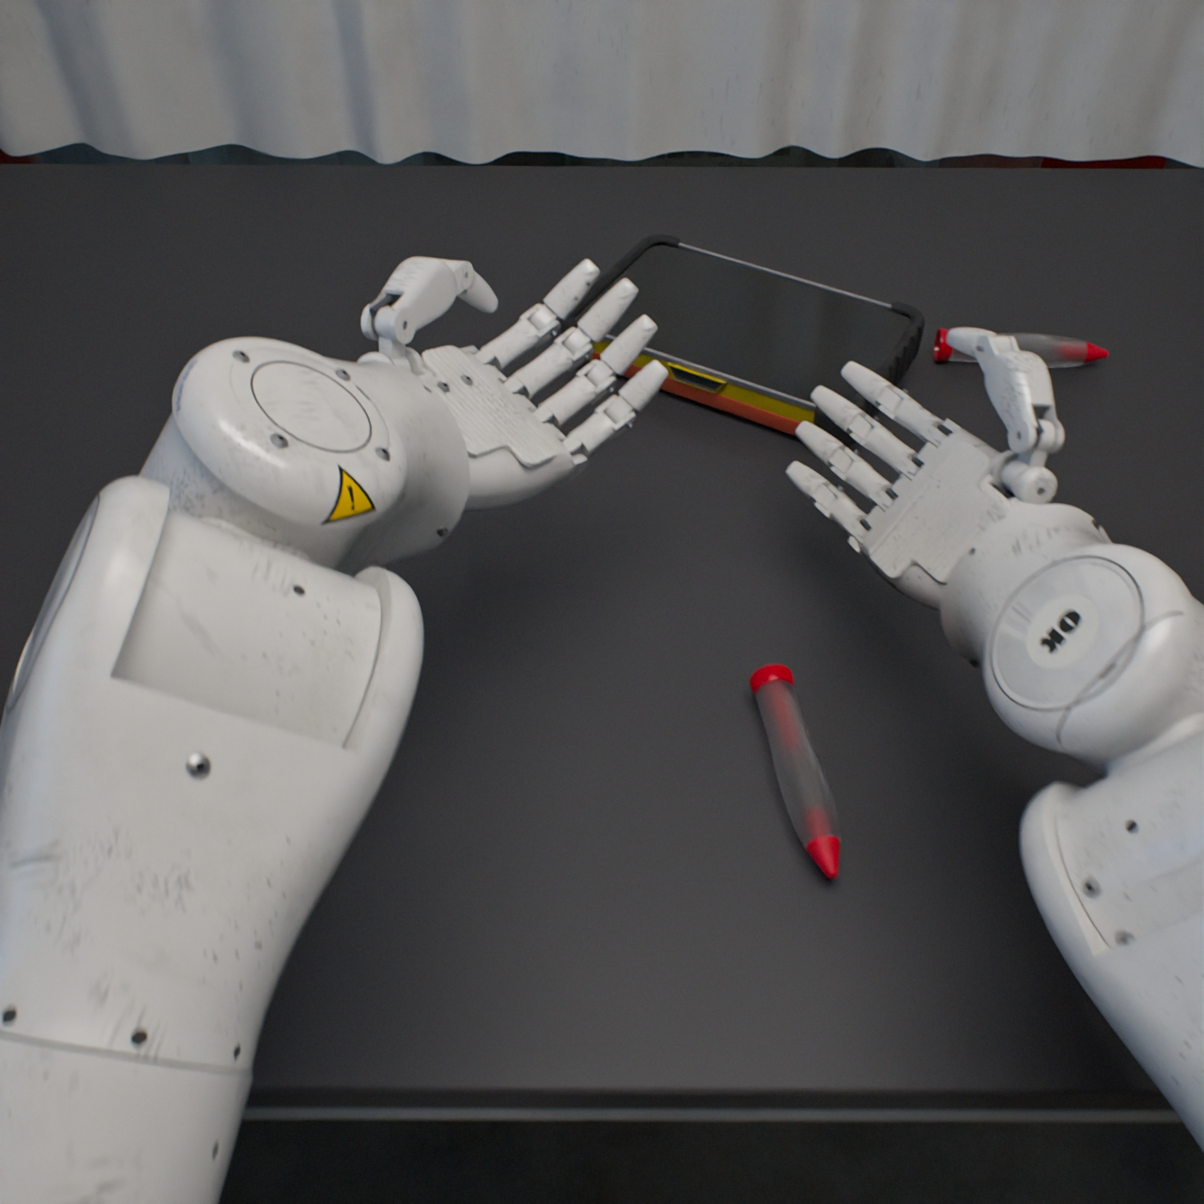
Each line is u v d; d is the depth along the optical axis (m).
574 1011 0.491
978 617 0.442
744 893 0.530
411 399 0.415
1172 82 0.997
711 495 0.721
